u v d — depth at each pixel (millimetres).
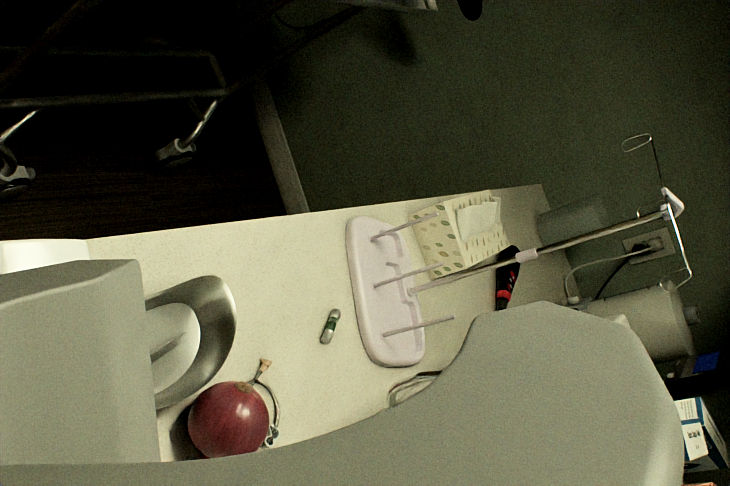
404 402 62
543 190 1779
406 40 1977
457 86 1908
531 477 52
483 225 1181
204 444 589
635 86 1652
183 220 1904
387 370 923
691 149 1602
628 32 1643
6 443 87
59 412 98
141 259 640
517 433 58
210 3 2308
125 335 117
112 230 1699
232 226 756
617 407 65
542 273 1573
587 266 1774
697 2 1551
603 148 1713
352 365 861
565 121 1756
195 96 1705
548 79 1766
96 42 1840
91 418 105
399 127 2027
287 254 820
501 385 67
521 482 51
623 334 95
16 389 88
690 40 1570
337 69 2122
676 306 1413
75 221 1620
